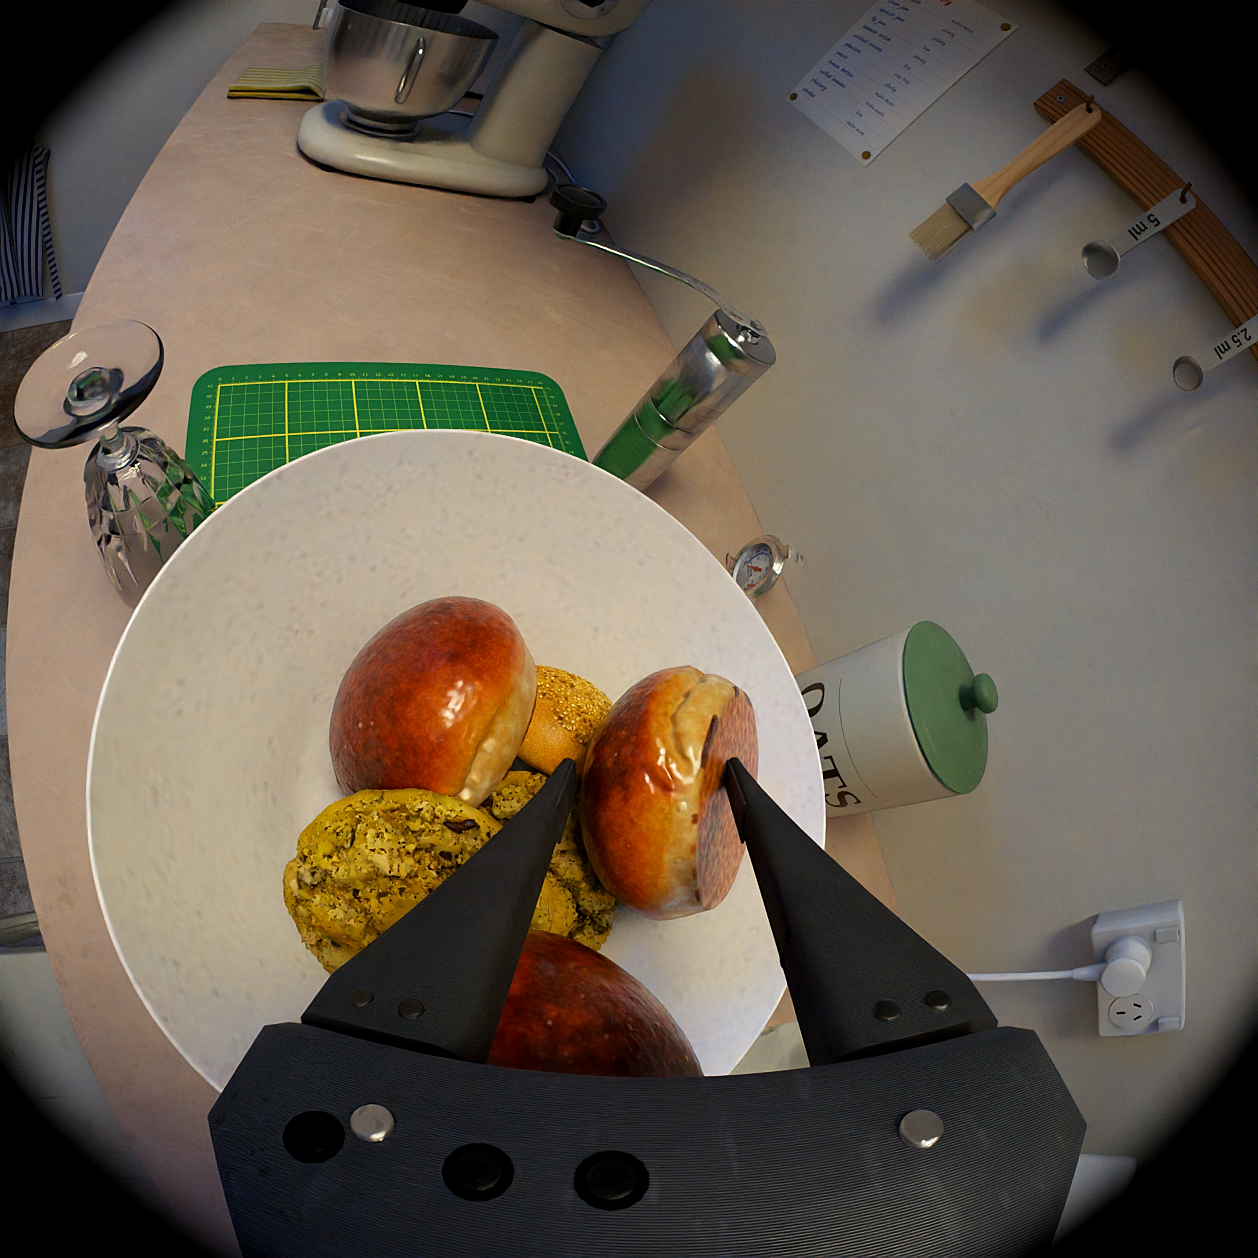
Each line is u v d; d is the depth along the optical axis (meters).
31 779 0.154
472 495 0.230
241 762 0.172
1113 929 0.233
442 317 0.407
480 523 0.241
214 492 0.259
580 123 0.627
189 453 0.256
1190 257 0.150
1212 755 0.199
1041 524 0.296
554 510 0.248
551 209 0.579
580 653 0.284
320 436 0.309
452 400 0.375
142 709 0.125
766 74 0.365
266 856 0.170
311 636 0.207
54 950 0.129
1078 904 0.276
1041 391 0.276
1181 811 0.215
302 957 0.155
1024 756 0.322
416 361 0.375
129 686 0.120
